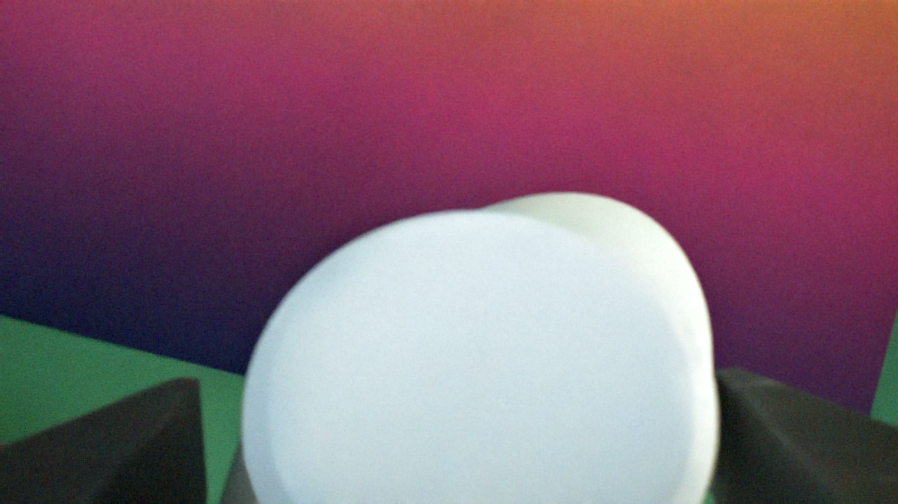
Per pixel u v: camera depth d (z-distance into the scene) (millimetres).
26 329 381
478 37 378
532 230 114
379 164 376
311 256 375
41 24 392
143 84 387
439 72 378
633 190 368
